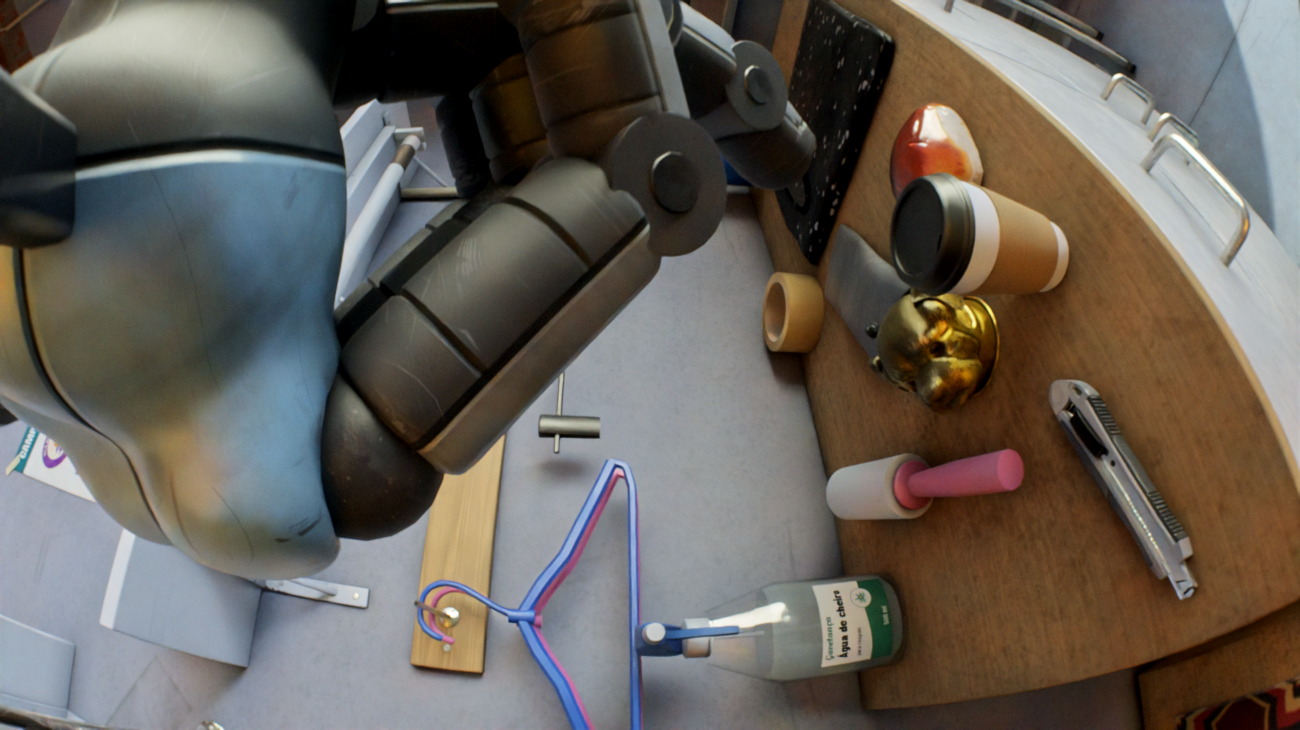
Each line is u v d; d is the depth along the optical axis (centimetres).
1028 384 25.6
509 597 45.6
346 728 35.6
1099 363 19.8
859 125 45.1
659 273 73.4
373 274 11.5
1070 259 21.8
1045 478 23.5
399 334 6.0
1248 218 13.6
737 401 61.1
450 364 6.1
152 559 26.9
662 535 50.6
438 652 40.4
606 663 42.5
